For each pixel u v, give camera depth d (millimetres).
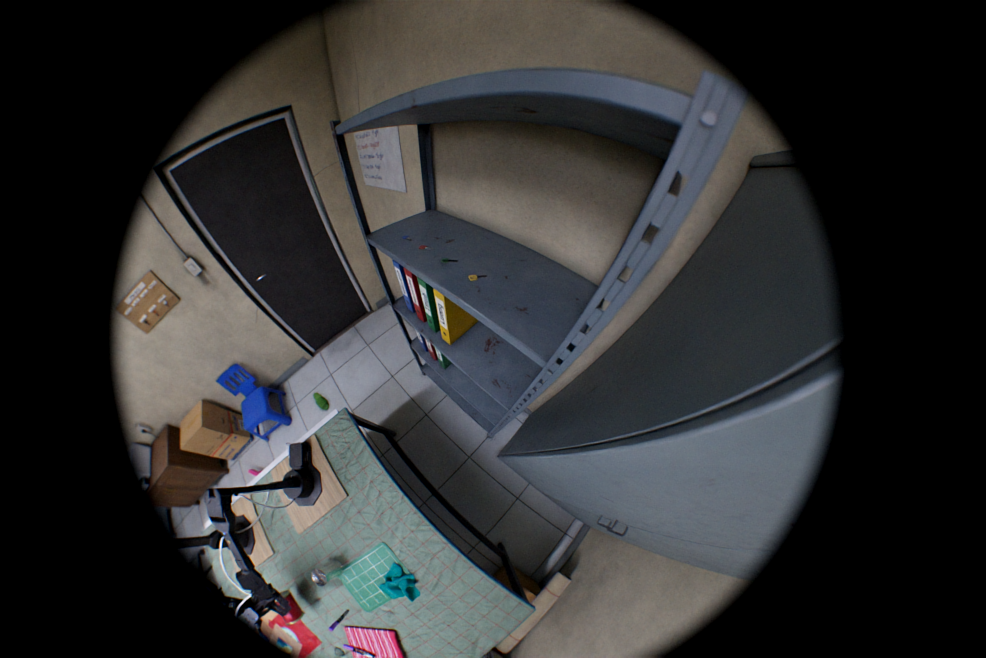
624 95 68
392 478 664
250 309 995
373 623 274
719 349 127
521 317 431
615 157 286
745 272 114
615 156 284
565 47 153
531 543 980
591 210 412
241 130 358
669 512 197
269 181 693
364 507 574
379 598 351
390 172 815
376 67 365
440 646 245
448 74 319
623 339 516
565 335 409
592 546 787
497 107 189
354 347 1856
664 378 210
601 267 494
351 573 395
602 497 377
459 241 616
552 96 101
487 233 660
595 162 323
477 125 421
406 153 665
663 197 102
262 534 373
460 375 1200
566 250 541
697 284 226
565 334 410
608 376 450
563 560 851
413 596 376
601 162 314
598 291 205
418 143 590
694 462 121
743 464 74
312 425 1359
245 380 1109
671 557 319
